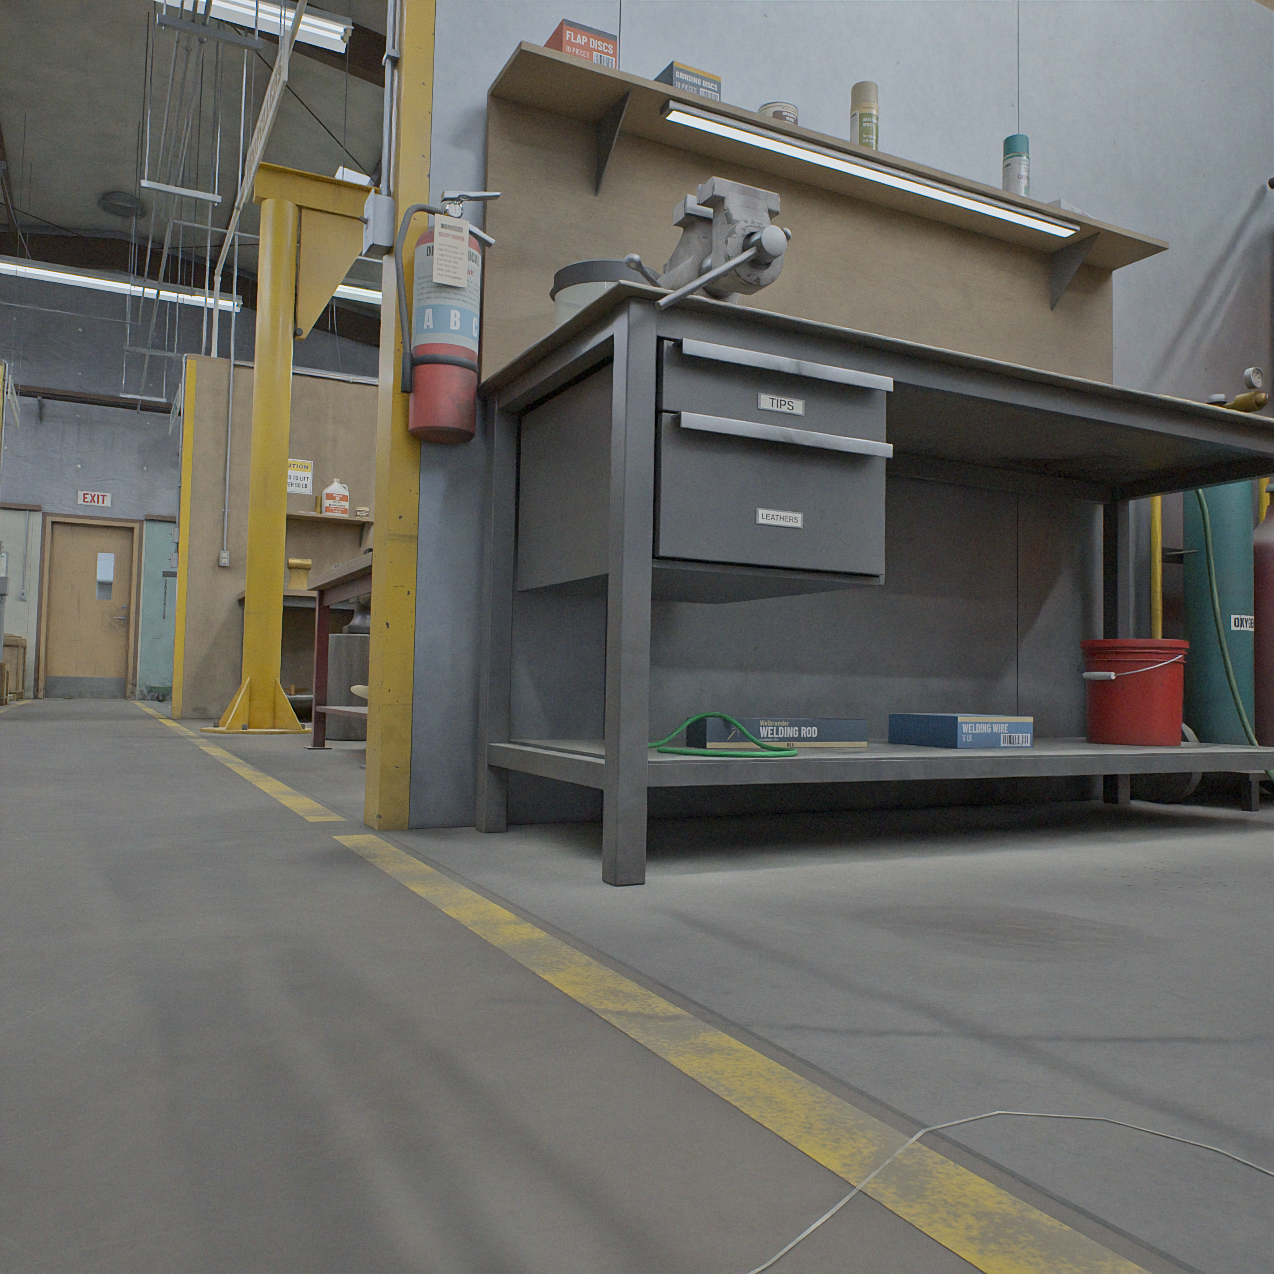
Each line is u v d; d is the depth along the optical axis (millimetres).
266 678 5810
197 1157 644
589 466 1823
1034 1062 843
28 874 1544
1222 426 2233
